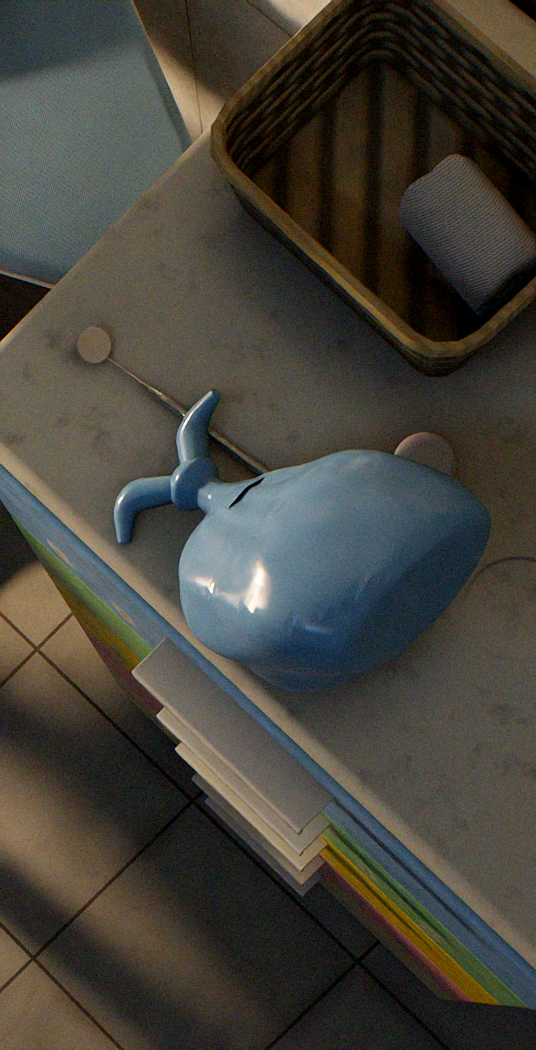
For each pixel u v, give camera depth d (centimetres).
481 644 97.4
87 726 210.8
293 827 104.9
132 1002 206.2
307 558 85.3
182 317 103.0
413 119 100.7
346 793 101.8
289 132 101.8
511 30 100.5
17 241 130.1
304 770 104.9
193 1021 204.5
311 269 100.1
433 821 97.0
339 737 98.6
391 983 200.1
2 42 131.9
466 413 98.9
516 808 96.1
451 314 99.1
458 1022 198.1
